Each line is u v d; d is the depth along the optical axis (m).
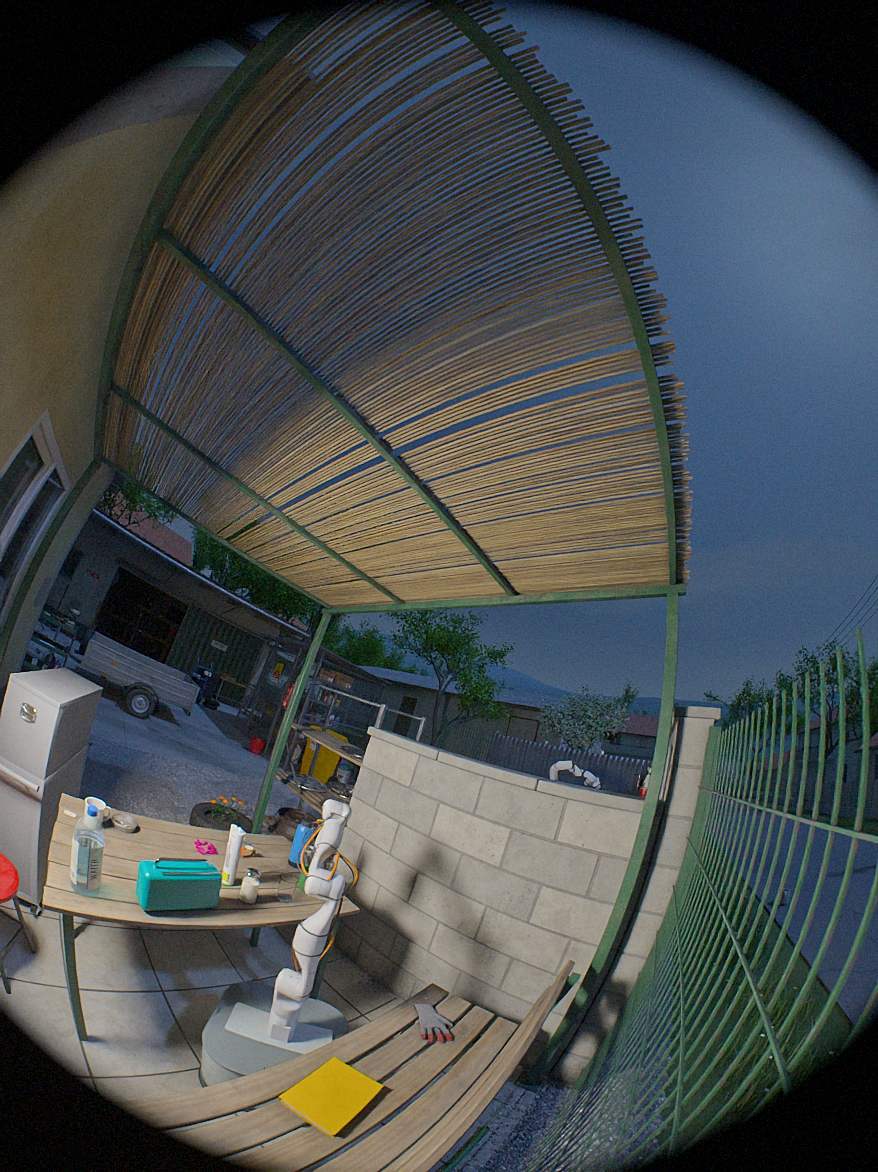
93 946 0.422
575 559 1.352
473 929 1.062
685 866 0.736
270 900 0.804
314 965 0.567
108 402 0.880
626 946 0.738
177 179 0.209
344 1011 0.777
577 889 0.972
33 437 0.653
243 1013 0.445
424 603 2.049
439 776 1.560
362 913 1.339
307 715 5.318
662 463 0.777
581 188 0.274
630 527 1.087
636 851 0.877
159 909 0.469
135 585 10.115
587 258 0.408
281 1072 0.236
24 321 0.242
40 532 1.167
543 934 0.923
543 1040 0.595
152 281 0.460
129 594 9.483
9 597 0.998
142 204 0.277
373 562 1.783
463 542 1.386
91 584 5.825
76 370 0.652
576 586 1.535
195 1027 0.365
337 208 0.373
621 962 0.703
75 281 0.313
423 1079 0.320
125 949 0.530
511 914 1.035
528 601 1.654
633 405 0.677
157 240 0.344
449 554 1.552
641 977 0.613
